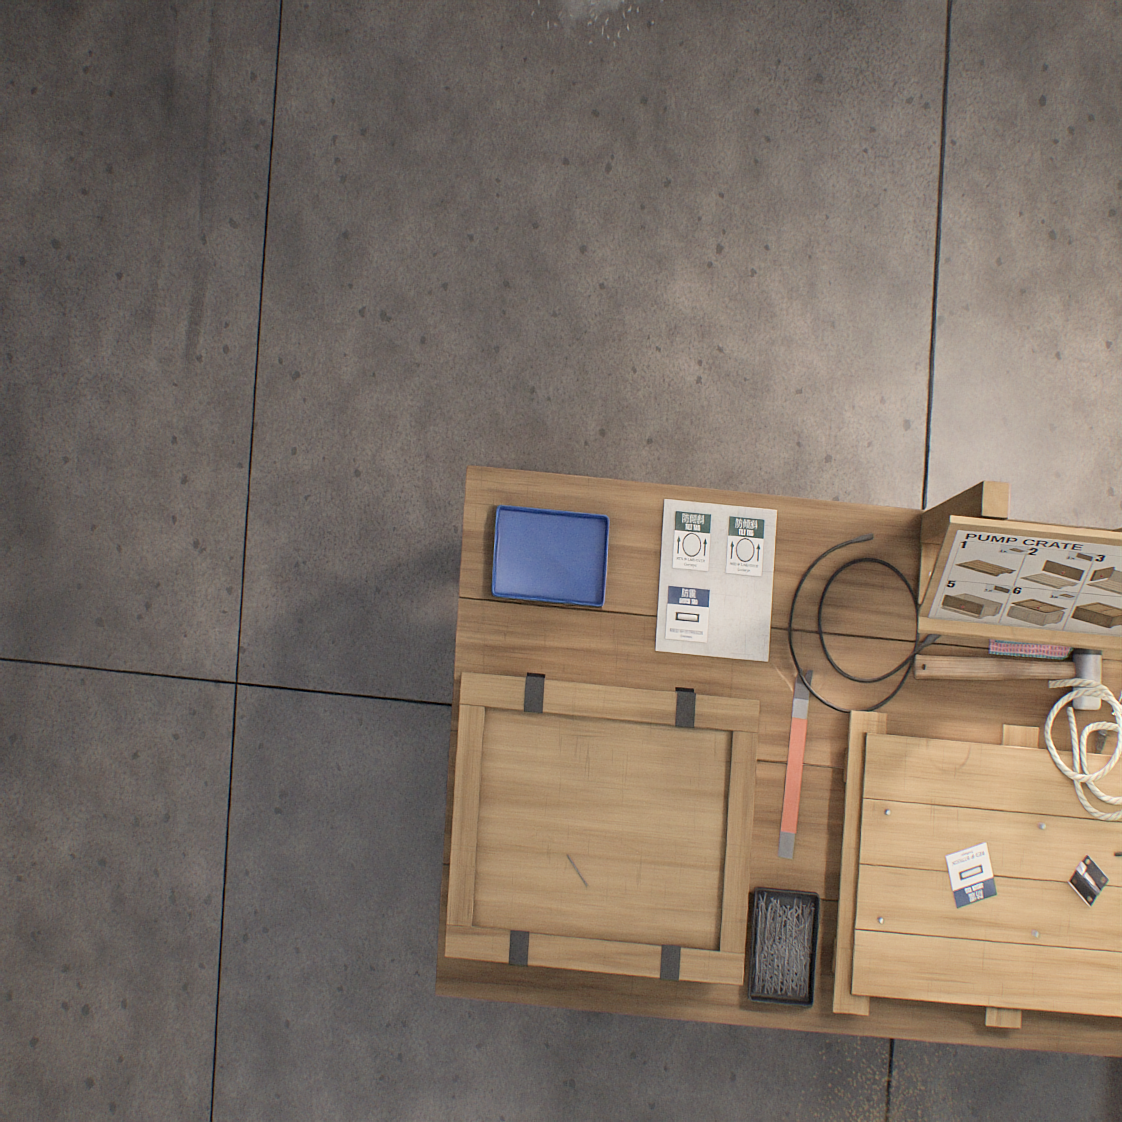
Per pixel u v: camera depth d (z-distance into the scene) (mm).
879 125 5298
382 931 5251
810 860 4636
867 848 4555
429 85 5303
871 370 5283
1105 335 5285
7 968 5250
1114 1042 4624
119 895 5254
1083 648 4601
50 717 5266
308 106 5302
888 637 4647
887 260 5290
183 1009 5247
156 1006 5247
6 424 5284
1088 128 5298
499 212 5295
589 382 5284
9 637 5271
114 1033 5246
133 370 5287
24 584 5274
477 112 5301
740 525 4646
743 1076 5241
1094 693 4587
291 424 5282
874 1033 4626
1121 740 4567
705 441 5280
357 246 5293
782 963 4617
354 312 5289
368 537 5275
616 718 4378
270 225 5295
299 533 5276
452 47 5305
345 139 5300
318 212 5295
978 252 5290
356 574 5273
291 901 5253
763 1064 5241
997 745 4560
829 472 5277
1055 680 4644
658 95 5301
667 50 5304
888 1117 5246
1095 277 5288
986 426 5279
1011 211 5293
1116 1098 5238
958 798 4557
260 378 5285
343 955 5250
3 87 5305
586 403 5282
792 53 5303
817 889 4634
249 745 5263
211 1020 5246
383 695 5266
